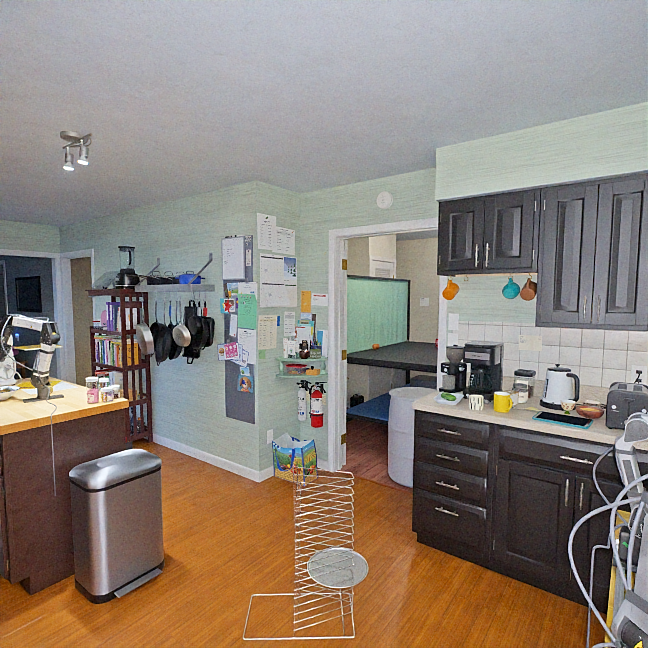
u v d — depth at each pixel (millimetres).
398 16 1338
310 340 3577
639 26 1384
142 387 4448
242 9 1307
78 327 5489
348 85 1777
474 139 2384
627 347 2313
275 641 1844
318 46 1500
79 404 2346
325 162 2801
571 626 1932
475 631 1901
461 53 1541
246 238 3312
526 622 1955
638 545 1204
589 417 2099
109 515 2058
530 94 1852
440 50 1522
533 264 2296
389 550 2506
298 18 1349
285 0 1267
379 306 5434
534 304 2583
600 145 2035
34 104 1961
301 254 3686
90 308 5245
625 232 2026
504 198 2345
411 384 5552
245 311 3380
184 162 2808
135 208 4293
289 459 3372
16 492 2047
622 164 1988
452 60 1587
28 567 2105
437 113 2046
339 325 3550
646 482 1802
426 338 6580
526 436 2086
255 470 3450
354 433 4641
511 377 2675
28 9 1309
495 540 2208
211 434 3777
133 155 2671
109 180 3252
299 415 3693
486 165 2360
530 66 1627
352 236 3413
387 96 1874
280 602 2078
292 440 3501
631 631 797
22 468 2062
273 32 1421
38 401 2410
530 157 2223
